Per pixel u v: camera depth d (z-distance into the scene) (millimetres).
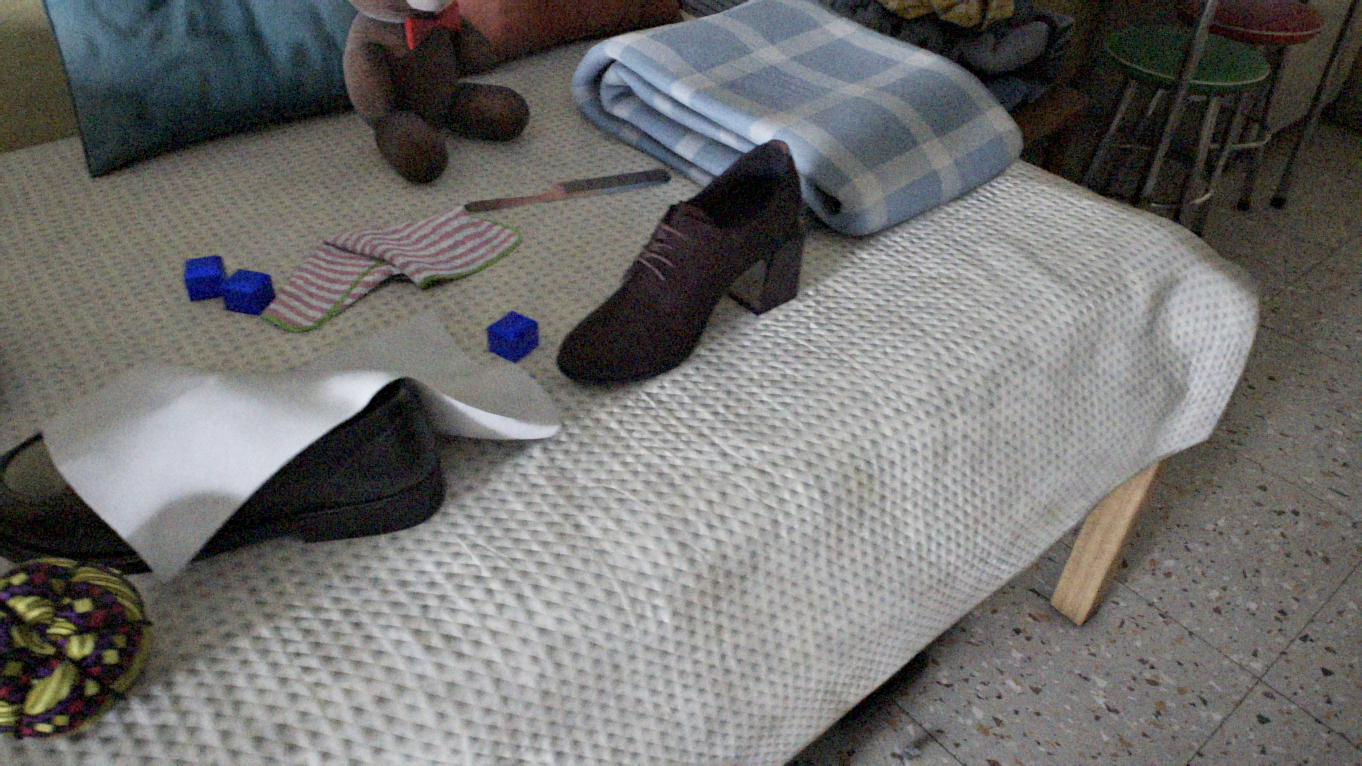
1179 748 1167
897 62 1027
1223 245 2101
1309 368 1765
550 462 661
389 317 786
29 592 471
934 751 1154
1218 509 1480
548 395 716
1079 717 1196
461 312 795
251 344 753
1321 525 1461
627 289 729
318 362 723
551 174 987
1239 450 1586
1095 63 2457
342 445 567
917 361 763
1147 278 900
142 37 932
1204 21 1540
